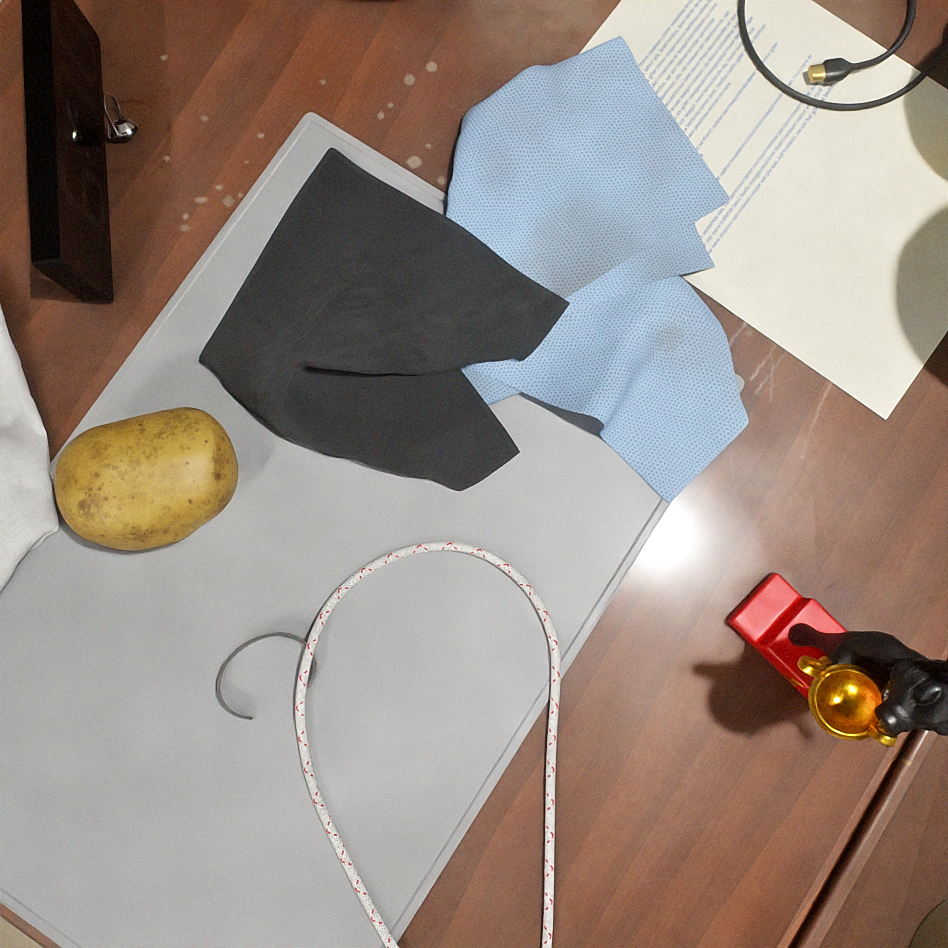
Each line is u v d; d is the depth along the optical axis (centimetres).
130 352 50.3
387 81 52.6
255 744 46.9
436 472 47.9
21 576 48.2
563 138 50.8
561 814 46.6
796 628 44.8
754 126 52.1
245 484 48.9
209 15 53.3
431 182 51.7
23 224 51.4
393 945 45.0
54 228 44.4
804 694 46.7
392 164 51.7
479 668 47.5
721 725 47.2
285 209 51.3
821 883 46.0
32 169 45.0
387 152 52.0
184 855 46.1
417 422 48.3
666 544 48.6
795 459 49.3
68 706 47.2
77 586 48.2
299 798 46.5
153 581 48.2
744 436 49.5
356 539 48.5
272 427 49.4
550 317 48.9
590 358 48.2
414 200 50.7
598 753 47.0
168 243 51.2
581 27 53.1
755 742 47.1
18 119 52.3
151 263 51.0
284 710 47.2
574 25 53.1
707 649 47.8
